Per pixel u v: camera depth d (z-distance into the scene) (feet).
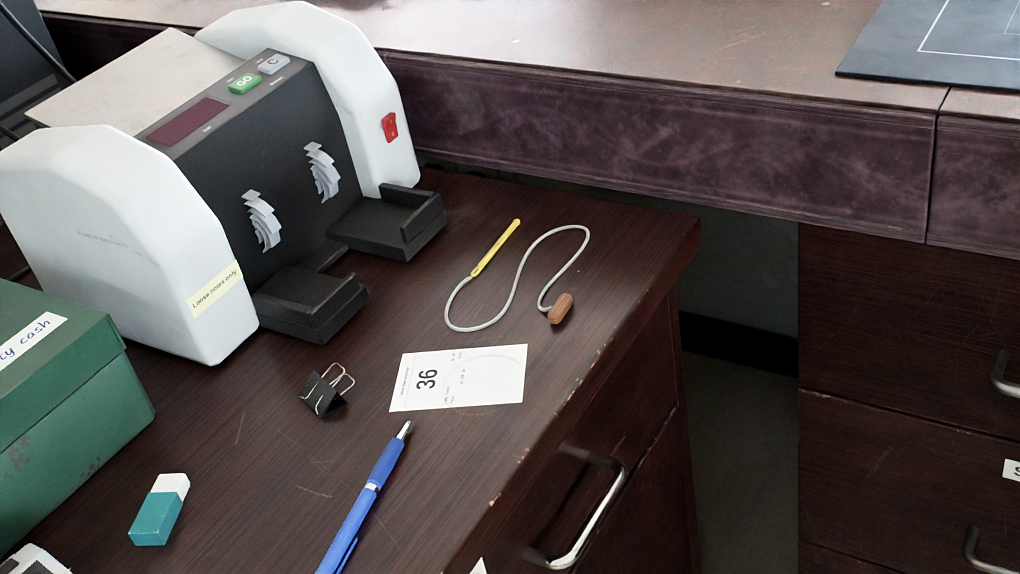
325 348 2.465
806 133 2.378
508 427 2.155
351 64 2.709
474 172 5.881
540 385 2.242
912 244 2.564
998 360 2.588
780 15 2.687
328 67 2.664
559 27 2.849
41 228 2.449
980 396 2.735
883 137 2.285
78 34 3.641
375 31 3.036
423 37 2.944
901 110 2.239
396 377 2.339
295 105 2.617
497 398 2.229
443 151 3.036
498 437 2.137
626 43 2.700
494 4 3.057
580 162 2.788
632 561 2.926
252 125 2.512
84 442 2.194
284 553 1.980
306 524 2.030
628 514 2.825
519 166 2.908
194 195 2.331
